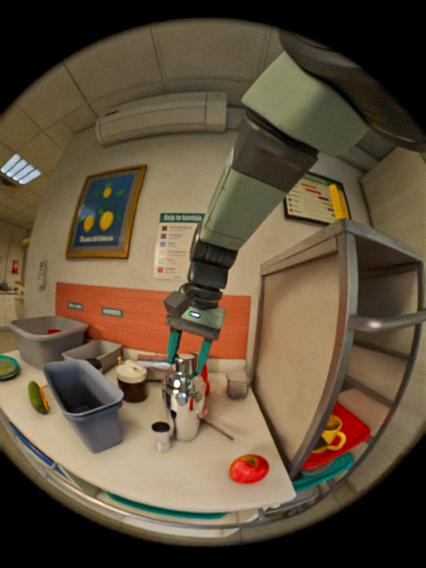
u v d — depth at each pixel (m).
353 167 0.742
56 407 0.246
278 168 0.112
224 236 0.216
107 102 0.612
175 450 0.238
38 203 1.809
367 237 0.183
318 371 0.236
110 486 0.097
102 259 0.730
